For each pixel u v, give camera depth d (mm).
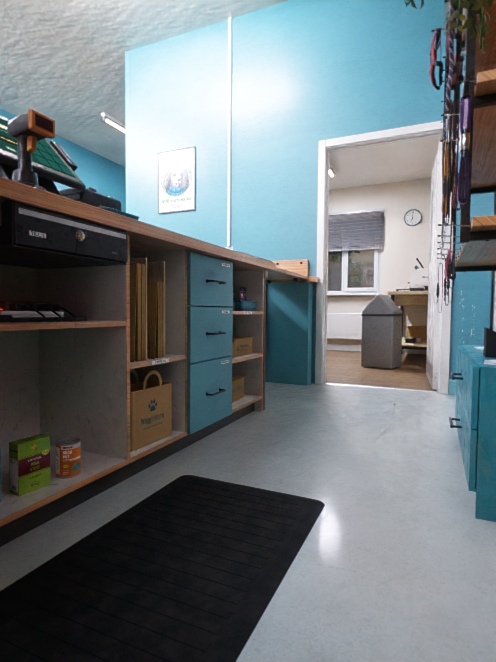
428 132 3255
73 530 1191
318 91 3589
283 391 3319
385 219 6638
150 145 4325
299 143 3675
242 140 3898
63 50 4396
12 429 1550
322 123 3585
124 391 1476
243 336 2673
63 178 1366
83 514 1285
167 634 796
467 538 1166
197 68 4063
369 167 5906
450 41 1193
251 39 3822
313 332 3690
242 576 974
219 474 1611
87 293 1529
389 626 836
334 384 3664
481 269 2091
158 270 1717
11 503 1139
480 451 1268
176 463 1724
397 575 999
